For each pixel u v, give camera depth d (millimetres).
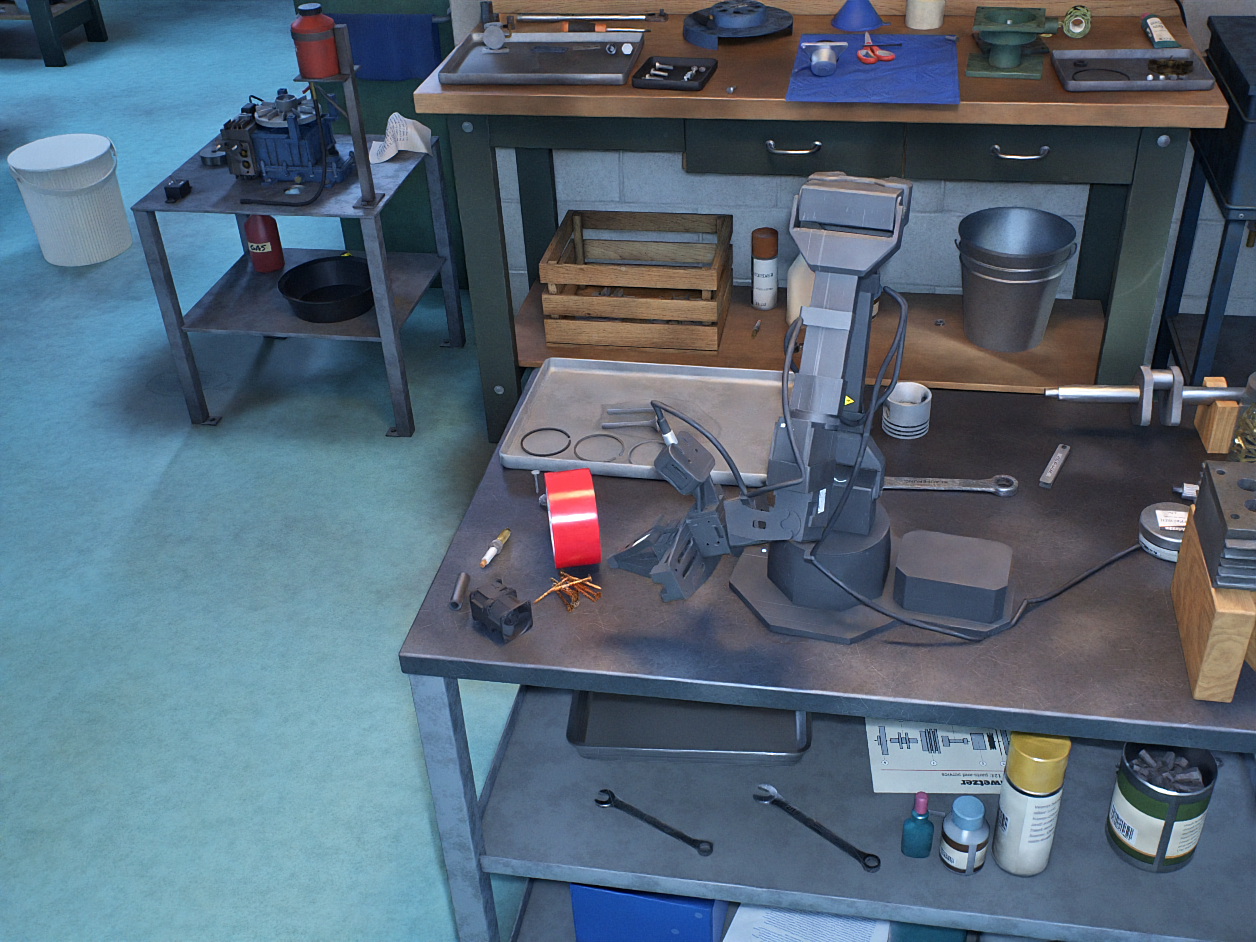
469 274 3015
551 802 1687
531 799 1693
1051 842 1544
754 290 3303
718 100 2632
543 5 3169
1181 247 3167
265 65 5925
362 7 3546
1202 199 3174
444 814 1533
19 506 3141
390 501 3090
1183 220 3131
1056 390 1635
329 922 2129
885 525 1398
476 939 1662
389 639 2689
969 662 1340
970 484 1580
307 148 3101
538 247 3485
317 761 2420
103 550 2982
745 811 1661
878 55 2765
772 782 1698
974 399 1752
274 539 2988
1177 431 1668
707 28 2910
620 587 1463
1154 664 1326
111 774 2416
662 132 2742
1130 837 1549
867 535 1385
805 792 1682
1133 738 1275
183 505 3114
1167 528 1455
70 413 3487
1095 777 1681
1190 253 3172
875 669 1338
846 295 1218
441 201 3439
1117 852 1579
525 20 3108
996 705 1289
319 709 2531
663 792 1693
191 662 2658
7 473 3261
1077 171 2636
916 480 1592
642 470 1623
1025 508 1549
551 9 3171
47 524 3075
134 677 2629
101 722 2529
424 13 3525
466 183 2887
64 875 2231
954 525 1528
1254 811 1626
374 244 3017
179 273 4168
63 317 3951
